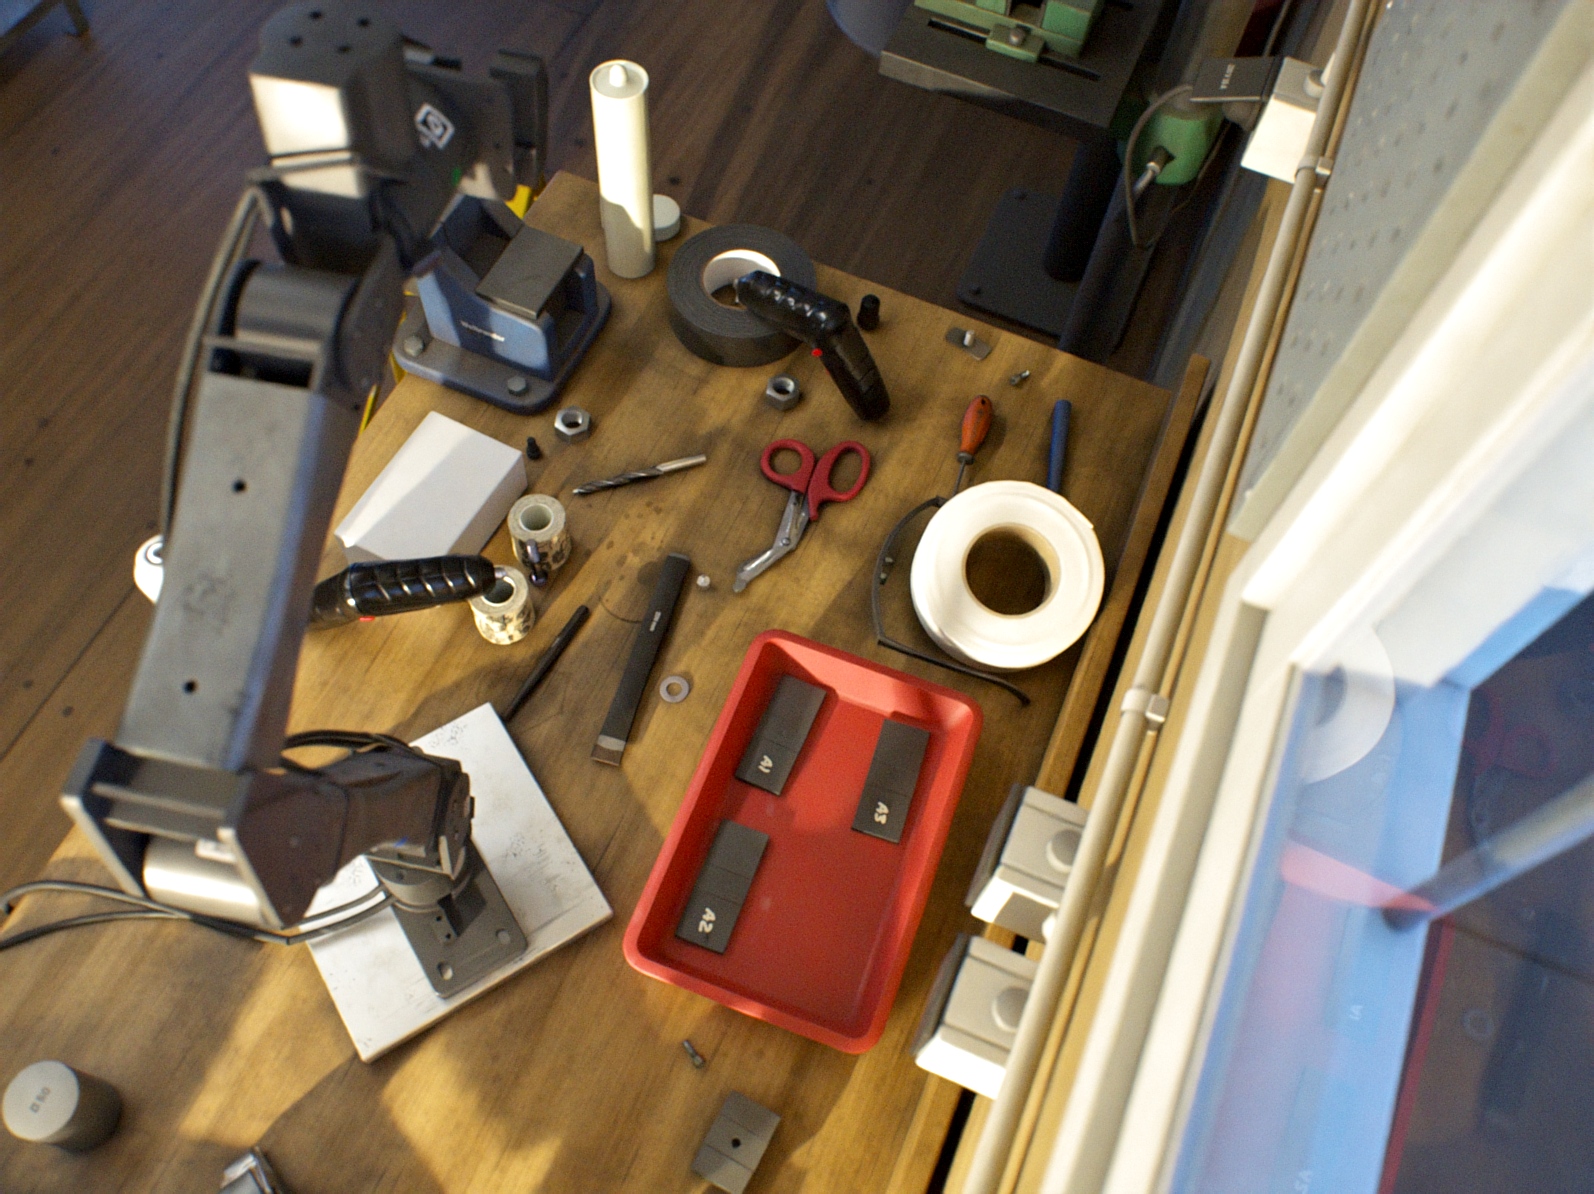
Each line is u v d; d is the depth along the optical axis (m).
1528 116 0.441
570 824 1.022
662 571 1.126
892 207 2.584
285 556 0.565
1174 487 1.217
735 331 1.215
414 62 0.670
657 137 2.640
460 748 1.029
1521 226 0.389
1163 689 0.801
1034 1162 0.607
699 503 1.175
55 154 2.522
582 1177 0.898
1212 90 1.136
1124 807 0.768
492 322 1.161
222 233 2.446
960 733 1.054
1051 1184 0.492
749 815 1.033
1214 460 0.841
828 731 1.072
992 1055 0.708
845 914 0.999
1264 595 0.588
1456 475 0.403
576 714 1.068
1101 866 0.704
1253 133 1.152
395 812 0.768
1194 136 1.443
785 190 2.589
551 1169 0.899
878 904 1.004
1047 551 1.091
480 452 1.126
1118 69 1.411
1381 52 0.821
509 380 1.195
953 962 0.731
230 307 0.574
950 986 0.725
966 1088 0.958
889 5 2.680
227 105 2.614
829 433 1.222
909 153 2.662
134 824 0.558
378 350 0.605
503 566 1.074
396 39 0.569
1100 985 0.625
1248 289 1.260
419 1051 0.932
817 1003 0.965
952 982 0.726
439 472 1.112
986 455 1.221
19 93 2.599
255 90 0.550
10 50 2.660
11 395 2.238
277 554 0.564
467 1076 0.926
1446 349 0.437
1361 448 0.490
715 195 2.570
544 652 1.093
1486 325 0.422
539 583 1.114
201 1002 0.938
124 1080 0.908
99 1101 0.868
